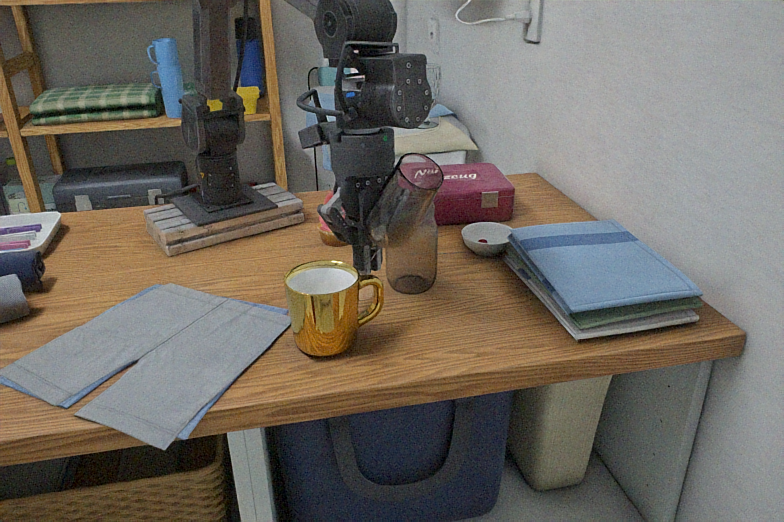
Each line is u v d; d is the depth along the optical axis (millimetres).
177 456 1116
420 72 663
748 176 761
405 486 932
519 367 734
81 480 1115
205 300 869
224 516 940
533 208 1165
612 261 843
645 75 940
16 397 695
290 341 785
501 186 1091
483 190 1078
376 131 730
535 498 1071
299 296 707
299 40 2287
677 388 905
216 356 750
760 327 768
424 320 824
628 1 963
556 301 813
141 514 882
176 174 2130
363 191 743
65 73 2176
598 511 1045
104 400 680
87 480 1115
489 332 796
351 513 960
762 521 799
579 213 1140
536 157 1344
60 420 660
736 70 762
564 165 1223
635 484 1045
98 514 866
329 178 2531
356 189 742
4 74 1825
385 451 916
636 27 950
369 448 907
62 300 885
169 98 1964
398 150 1442
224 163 1032
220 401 683
